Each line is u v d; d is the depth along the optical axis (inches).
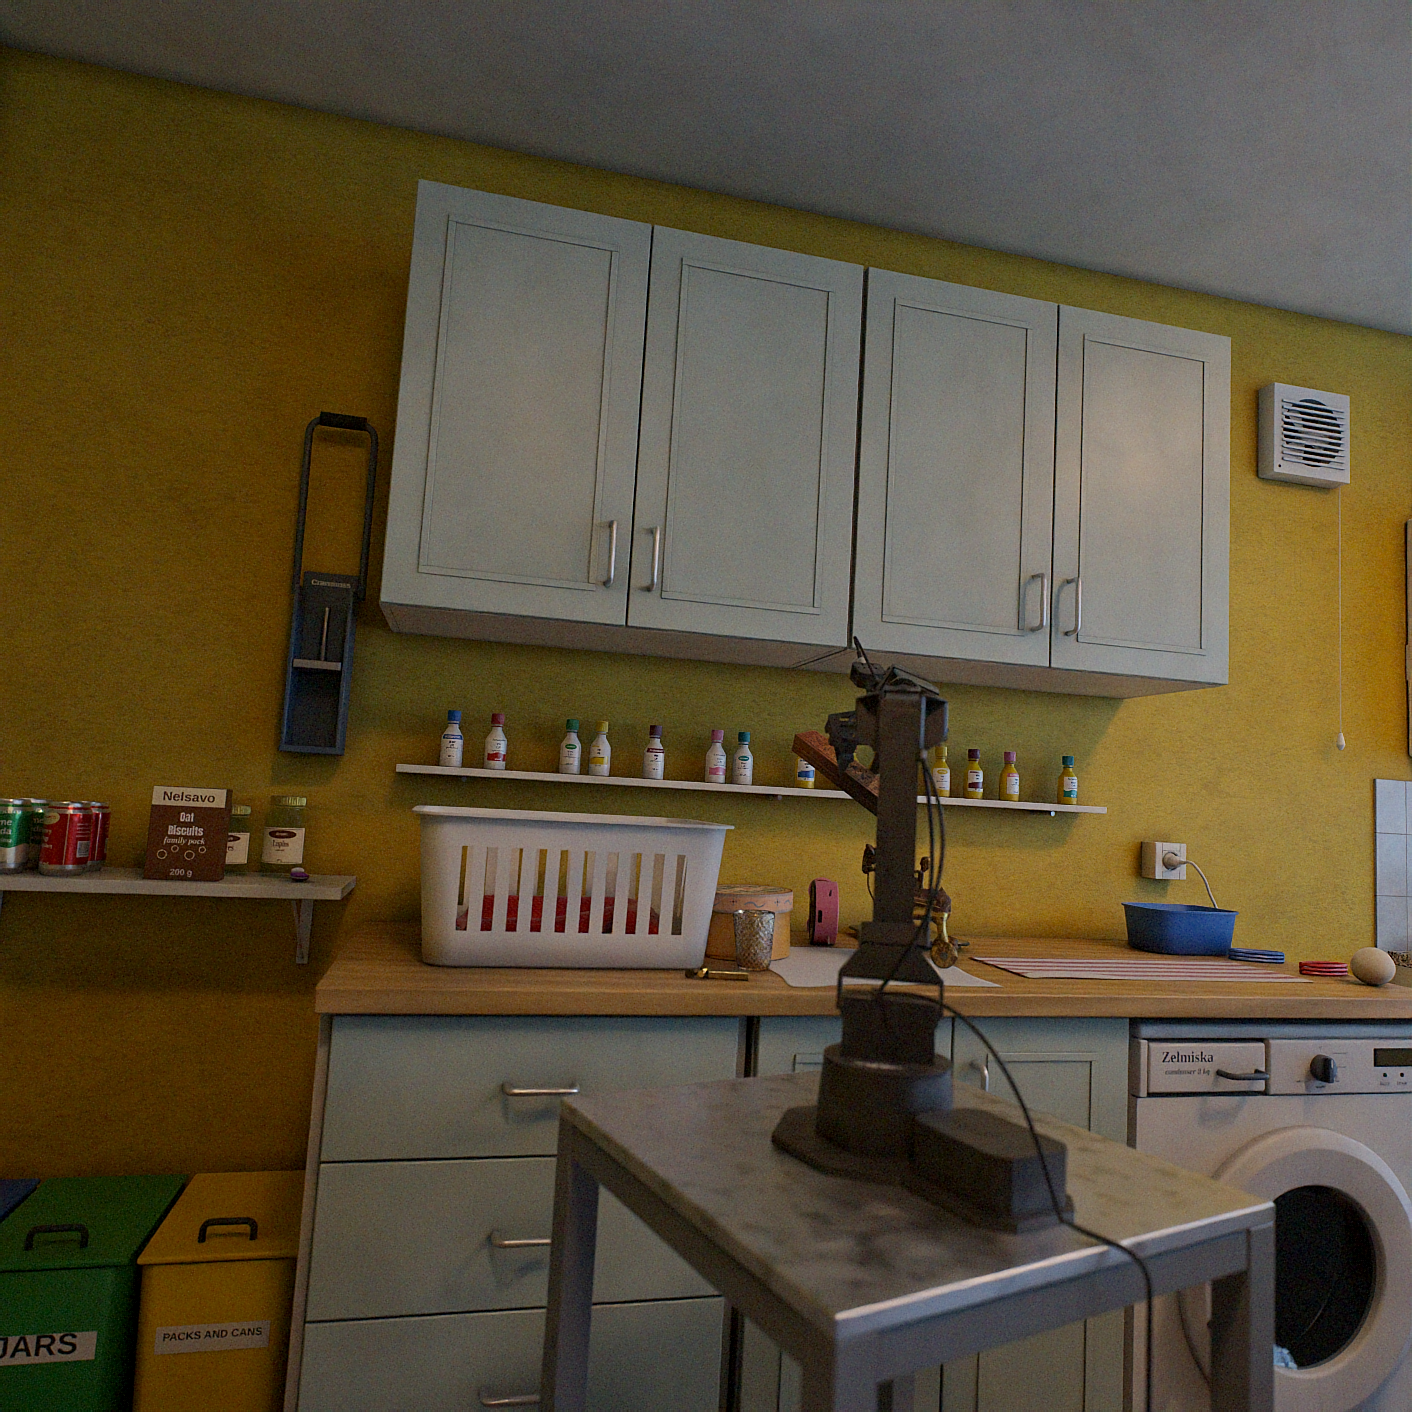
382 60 69.98
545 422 65.19
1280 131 71.90
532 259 65.86
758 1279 27.73
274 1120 69.40
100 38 69.43
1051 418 74.54
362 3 64.93
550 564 64.53
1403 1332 61.33
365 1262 48.55
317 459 73.62
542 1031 51.44
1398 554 97.49
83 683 68.69
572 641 73.23
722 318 68.78
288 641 72.12
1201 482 77.35
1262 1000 61.15
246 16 66.63
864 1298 25.55
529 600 64.01
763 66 68.46
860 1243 28.75
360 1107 49.06
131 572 69.98
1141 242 86.65
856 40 65.65
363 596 72.24
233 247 73.38
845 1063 36.31
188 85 73.53
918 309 72.55
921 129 73.88
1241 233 84.50
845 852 81.16
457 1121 50.09
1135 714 88.82
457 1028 50.45
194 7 66.10
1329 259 87.58
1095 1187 34.19
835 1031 55.25
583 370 66.09
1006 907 84.26
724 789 75.23
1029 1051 58.00
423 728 73.92
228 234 73.37
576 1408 38.94
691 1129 37.75
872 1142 35.03
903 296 72.33
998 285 88.94
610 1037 52.26
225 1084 68.83
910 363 72.04
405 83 72.16
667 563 66.33
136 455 70.66
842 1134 35.61
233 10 66.17
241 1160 68.70
